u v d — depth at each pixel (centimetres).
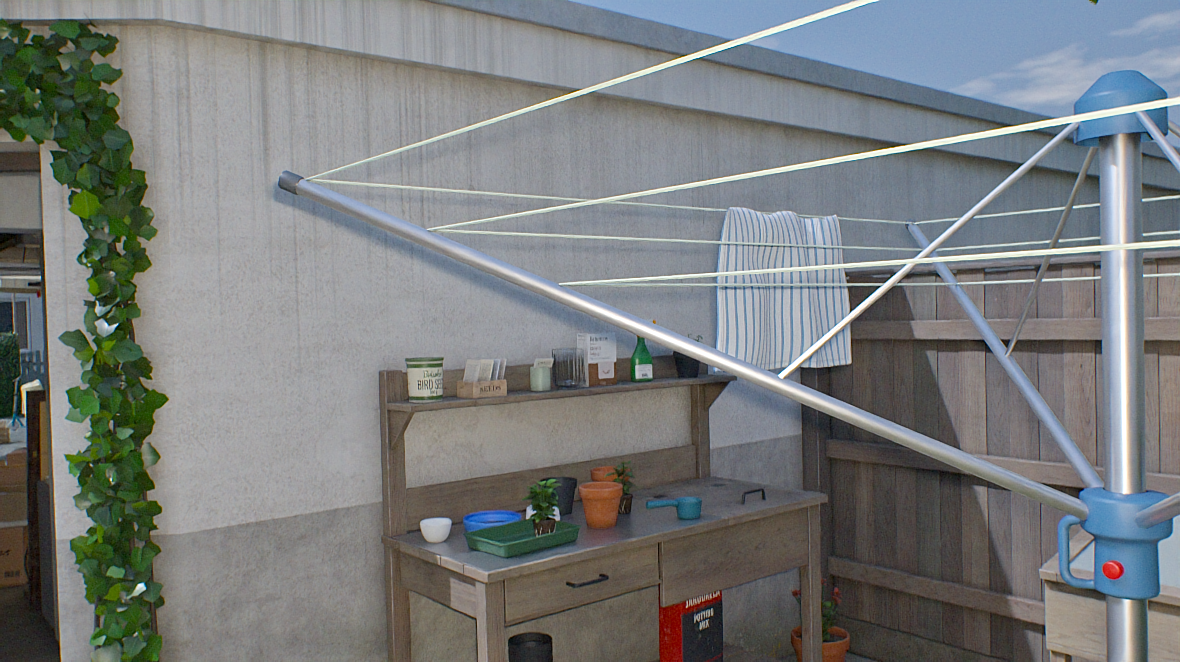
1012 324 345.9
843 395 409.1
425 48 290.4
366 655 284.6
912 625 387.3
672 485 353.3
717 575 298.4
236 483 260.0
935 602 378.4
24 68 239.8
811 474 412.8
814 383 409.8
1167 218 682.2
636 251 354.1
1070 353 333.8
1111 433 114.8
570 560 256.4
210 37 255.5
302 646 271.9
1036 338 339.2
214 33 255.5
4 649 445.4
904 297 384.8
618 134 348.4
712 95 371.5
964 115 488.9
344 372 280.1
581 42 329.5
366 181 284.5
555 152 329.9
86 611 249.3
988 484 359.7
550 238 328.5
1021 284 346.6
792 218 187.7
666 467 358.3
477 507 304.6
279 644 267.6
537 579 253.1
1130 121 110.1
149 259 246.6
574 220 335.3
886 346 391.7
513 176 318.6
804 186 417.6
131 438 244.3
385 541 283.0
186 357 251.6
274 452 266.7
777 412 406.0
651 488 348.4
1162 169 660.8
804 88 408.1
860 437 403.6
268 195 265.6
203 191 254.3
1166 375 310.5
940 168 488.6
